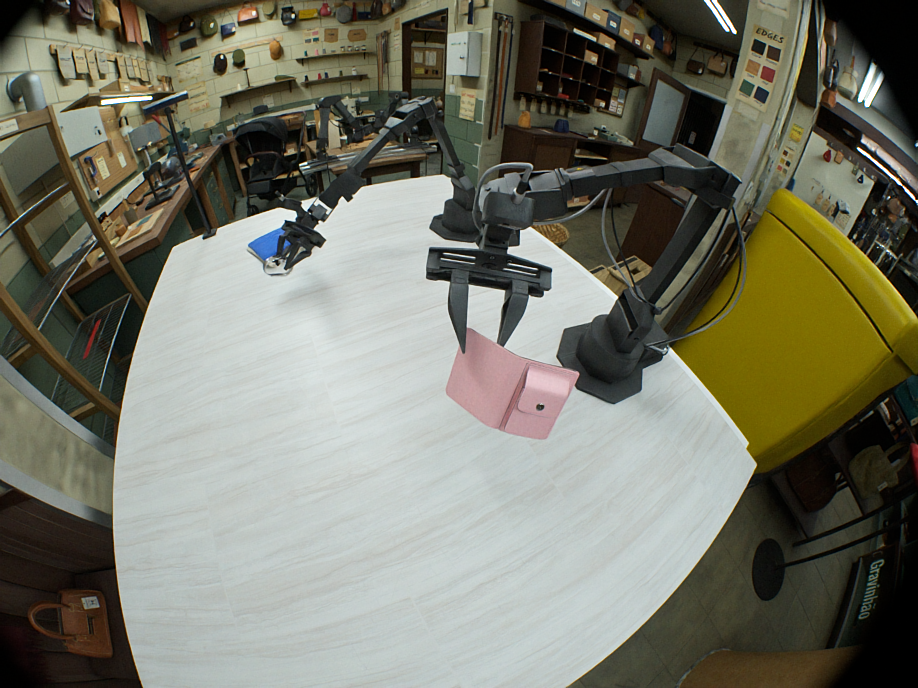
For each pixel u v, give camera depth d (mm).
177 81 1998
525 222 255
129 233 927
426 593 322
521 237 910
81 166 749
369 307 676
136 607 220
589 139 2275
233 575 307
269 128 2075
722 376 963
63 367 427
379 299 694
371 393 531
